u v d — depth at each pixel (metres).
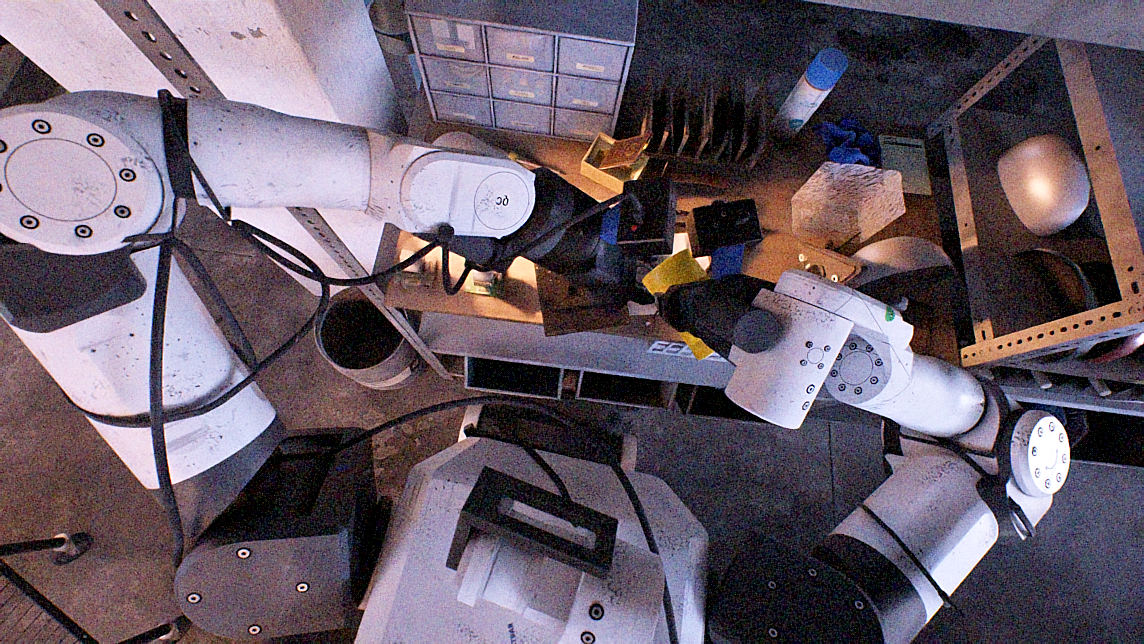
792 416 0.382
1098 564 1.751
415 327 1.560
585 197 0.476
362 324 1.779
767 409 0.382
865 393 0.416
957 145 1.069
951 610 1.673
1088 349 0.870
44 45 0.774
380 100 1.042
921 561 0.396
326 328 1.562
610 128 1.053
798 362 0.373
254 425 0.347
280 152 0.327
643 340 1.414
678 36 2.383
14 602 1.508
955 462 0.456
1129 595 1.725
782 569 0.387
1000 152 1.062
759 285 0.444
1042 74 2.461
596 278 0.508
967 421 0.441
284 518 0.343
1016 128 1.086
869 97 2.343
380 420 1.743
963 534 0.412
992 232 0.997
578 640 0.260
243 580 0.335
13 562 1.540
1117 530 1.792
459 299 0.955
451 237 0.376
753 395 0.387
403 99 2.167
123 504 1.609
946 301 1.022
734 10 2.459
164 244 0.280
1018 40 2.523
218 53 0.749
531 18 0.832
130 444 0.307
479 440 0.431
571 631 0.259
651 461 1.760
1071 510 1.804
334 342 1.629
